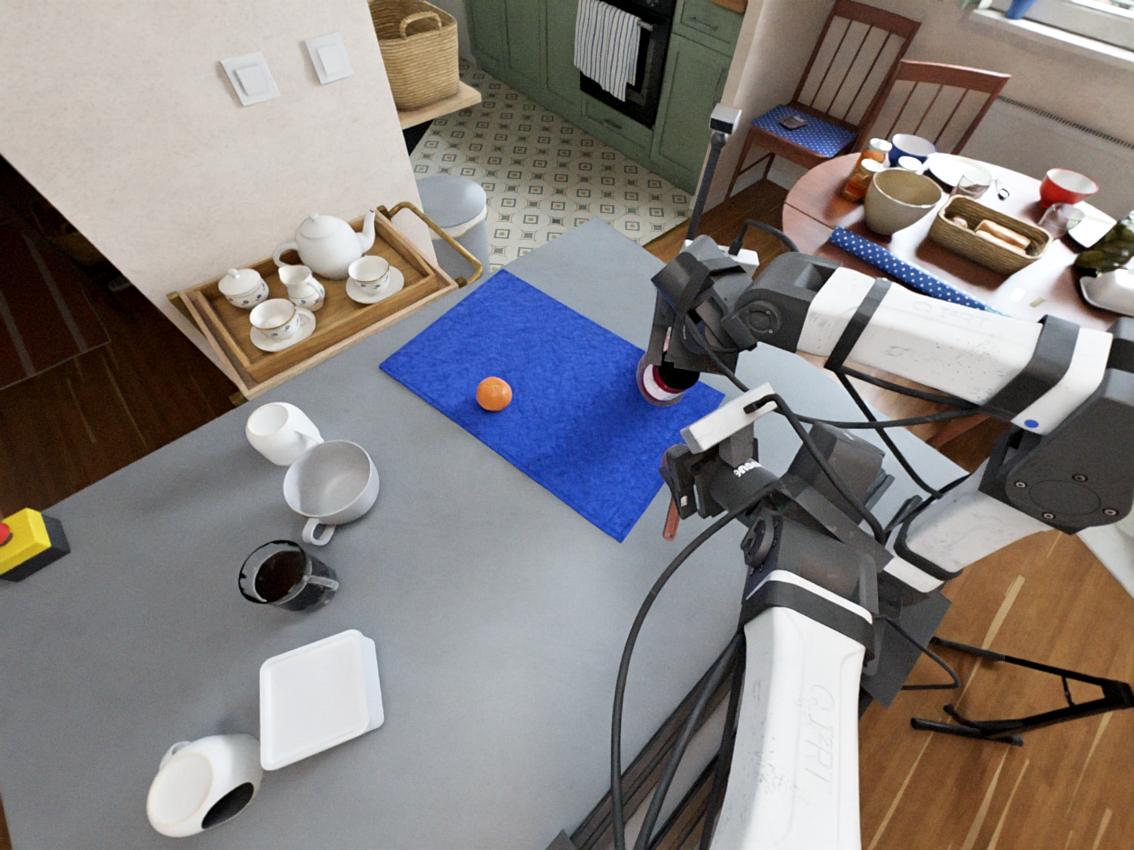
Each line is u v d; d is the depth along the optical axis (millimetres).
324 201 1169
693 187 2623
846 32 2079
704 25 1998
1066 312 1155
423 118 1278
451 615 651
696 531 730
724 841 215
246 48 887
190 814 470
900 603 534
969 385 339
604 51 2393
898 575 516
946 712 1197
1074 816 1214
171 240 1006
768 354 935
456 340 918
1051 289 1200
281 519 716
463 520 726
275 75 943
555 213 2527
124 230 941
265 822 527
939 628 1451
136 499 724
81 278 1784
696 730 564
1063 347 301
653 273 1053
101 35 759
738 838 204
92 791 536
